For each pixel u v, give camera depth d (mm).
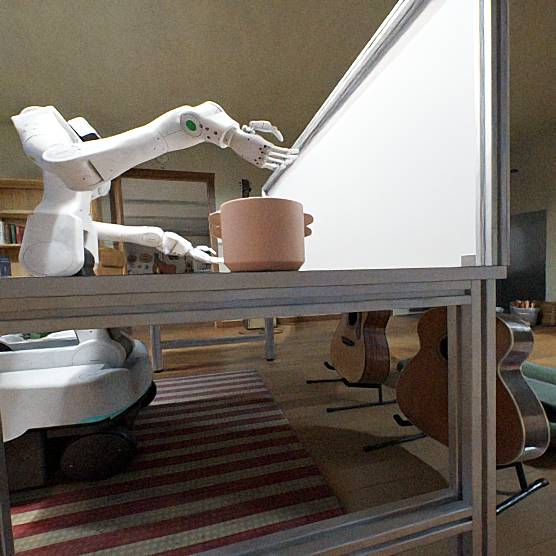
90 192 1037
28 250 885
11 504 755
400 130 691
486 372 485
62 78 2088
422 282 443
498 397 723
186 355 2159
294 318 3465
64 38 1743
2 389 767
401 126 687
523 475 749
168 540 639
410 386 961
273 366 1844
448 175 569
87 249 1051
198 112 683
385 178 754
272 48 1860
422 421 901
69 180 649
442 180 584
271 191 1837
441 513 477
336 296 419
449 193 570
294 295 391
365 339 1243
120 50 1845
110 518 702
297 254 515
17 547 632
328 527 457
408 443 980
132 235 1157
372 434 1041
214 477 835
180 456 937
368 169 824
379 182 779
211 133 707
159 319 349
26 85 2153
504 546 607
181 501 749
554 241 3117
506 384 719
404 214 694
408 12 629
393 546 450
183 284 345
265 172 3315
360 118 847
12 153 2706
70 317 326
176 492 781
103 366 908
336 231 1031
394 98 704
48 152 624
